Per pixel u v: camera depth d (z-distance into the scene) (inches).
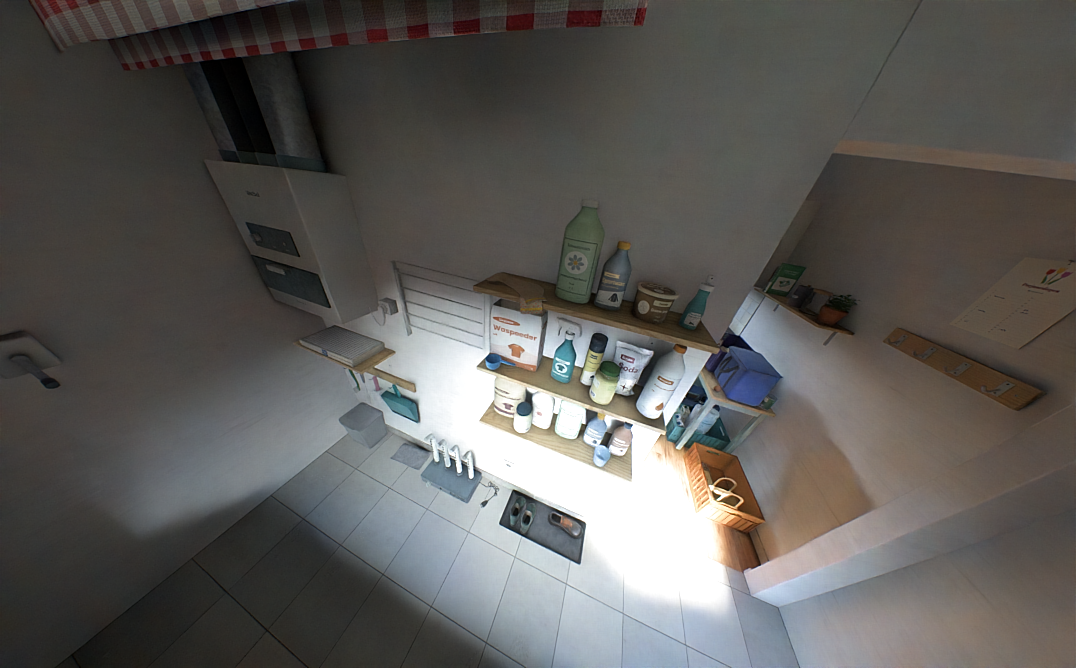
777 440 60.79
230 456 46.25
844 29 14.86
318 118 31.63
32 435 27.22
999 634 24.15
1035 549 23.63
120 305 30.93
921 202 42.60
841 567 37.02
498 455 57.70
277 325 48.43
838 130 17.02
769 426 64.59
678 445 80.49
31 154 23.50
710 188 21.31
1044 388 25.74
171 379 36.80
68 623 32.40
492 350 34.25
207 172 34.94
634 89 19.94
